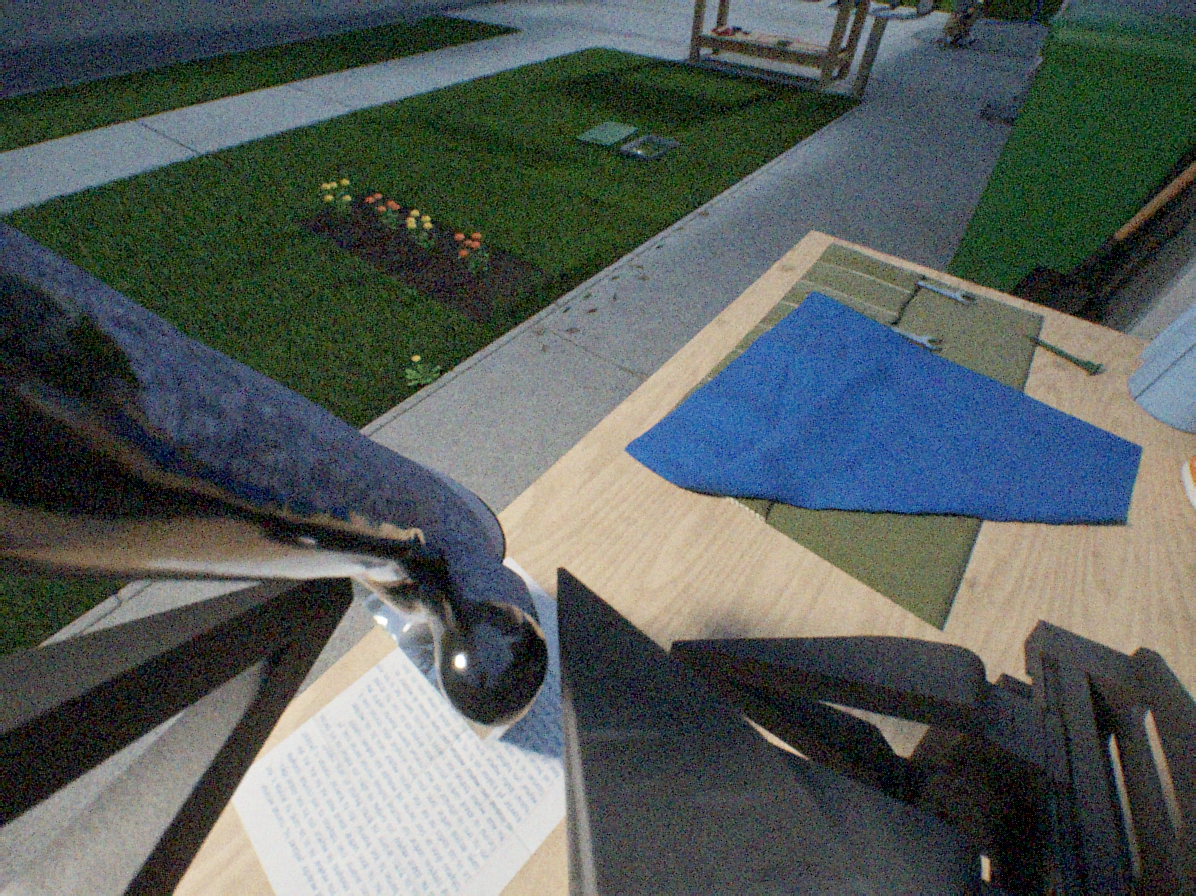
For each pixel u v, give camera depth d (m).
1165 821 0.105
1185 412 0.527
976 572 0.425
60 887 0.059
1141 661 0.132
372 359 1.896
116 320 0.053
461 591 0.102
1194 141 1.633
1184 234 1.782
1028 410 0.554
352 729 0.341
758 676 0.139
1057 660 0.136
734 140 3.547
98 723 0.054
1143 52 1.567
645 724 0.051
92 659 0.059
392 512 0.074
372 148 3.339
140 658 0.060
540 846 0.301
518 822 0.309
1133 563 0.432
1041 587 0.417
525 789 0.320
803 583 0.417
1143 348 0.637
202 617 0.072
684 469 0.482
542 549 0.435
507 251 2.484
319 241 2.507
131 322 0.056
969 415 0.546
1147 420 0.550
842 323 0.648
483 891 0.287
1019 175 1.967
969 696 0.113
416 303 2.130
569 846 0.065
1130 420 0.549
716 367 0.593
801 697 0.147
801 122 3.817
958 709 0.113
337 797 0.316
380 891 0.286
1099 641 0.387
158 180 3.000
